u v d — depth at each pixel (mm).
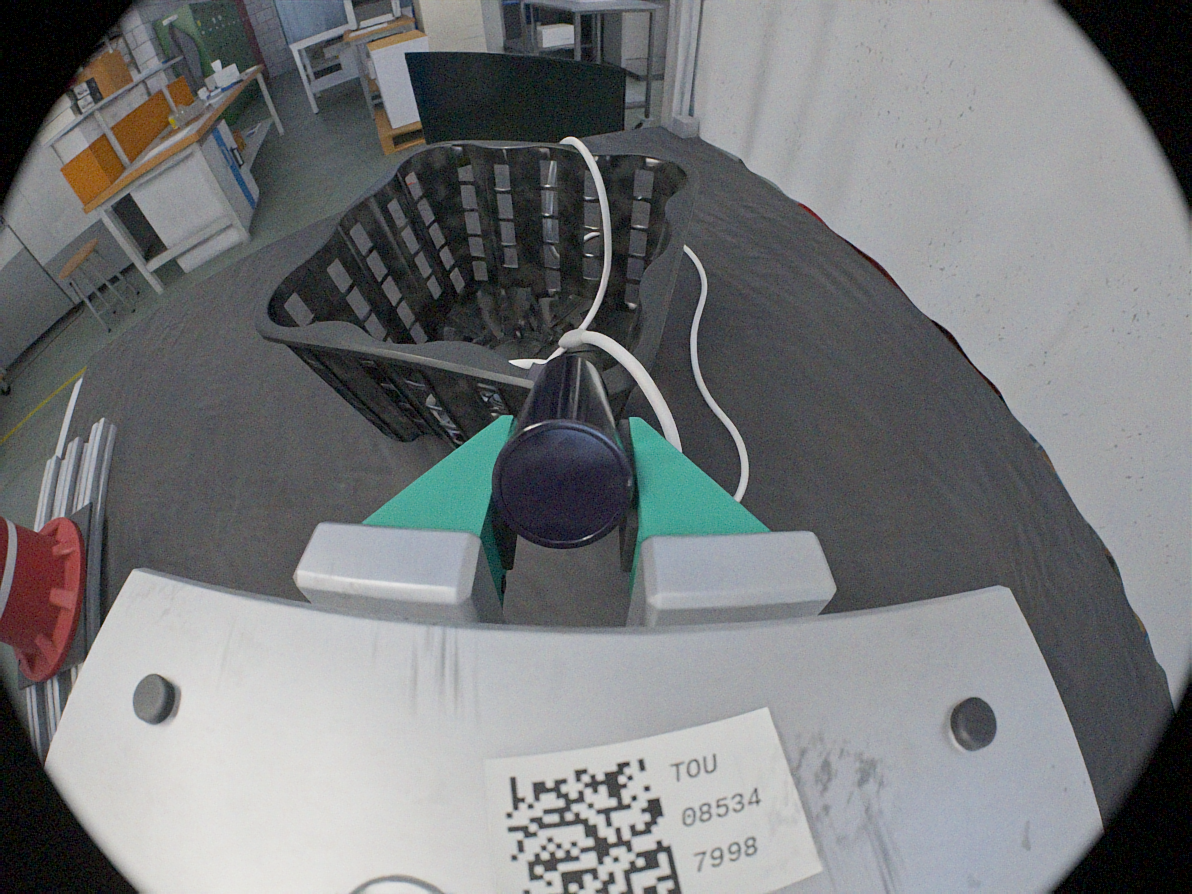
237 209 1795
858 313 486
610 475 68
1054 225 278
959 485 368
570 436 66
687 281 505
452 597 52
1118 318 243
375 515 65
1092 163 205
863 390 426
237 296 531
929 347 462
